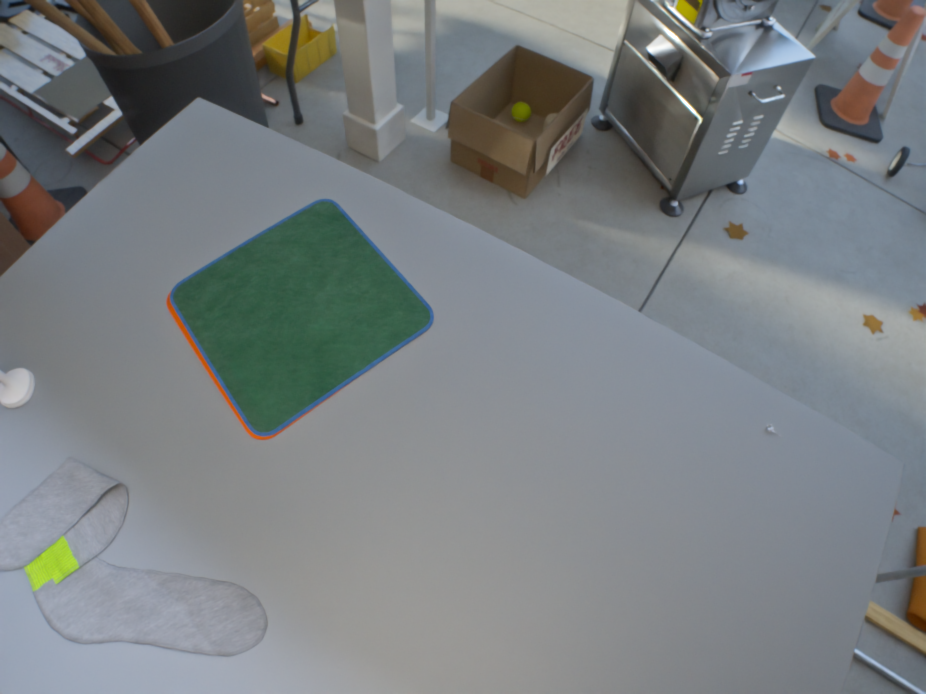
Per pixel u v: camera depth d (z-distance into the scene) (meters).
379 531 0.512
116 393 0.557
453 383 0.578
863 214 1.893
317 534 0.508
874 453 0.562
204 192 0.676
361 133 1.802
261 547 0.500
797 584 0.502
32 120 1.955
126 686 0.440
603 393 0.580
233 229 0.652
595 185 1.867
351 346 0.587
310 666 0.459
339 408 0.562
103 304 0.602
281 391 0.562
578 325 0.613
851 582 0.503
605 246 1.758
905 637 1.262
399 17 2.256
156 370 0.571
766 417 0.575
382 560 0.501
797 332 1.657
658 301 1.679
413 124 1.960
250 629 0.467
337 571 0.495
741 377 0.594
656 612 0.489
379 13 1.464
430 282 0.629
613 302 0.627
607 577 0.502
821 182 1.948
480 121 1.662
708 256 1.763
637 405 0.576
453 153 1.846
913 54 2.227
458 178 1.854
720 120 1.510
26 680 0.435
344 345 0.587
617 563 0.508
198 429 0.545
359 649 0.468
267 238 0.642
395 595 0.489
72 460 0.516
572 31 2.257
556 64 1.792
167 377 0.568
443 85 2.060
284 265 0.627
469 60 2.135
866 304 1.718
